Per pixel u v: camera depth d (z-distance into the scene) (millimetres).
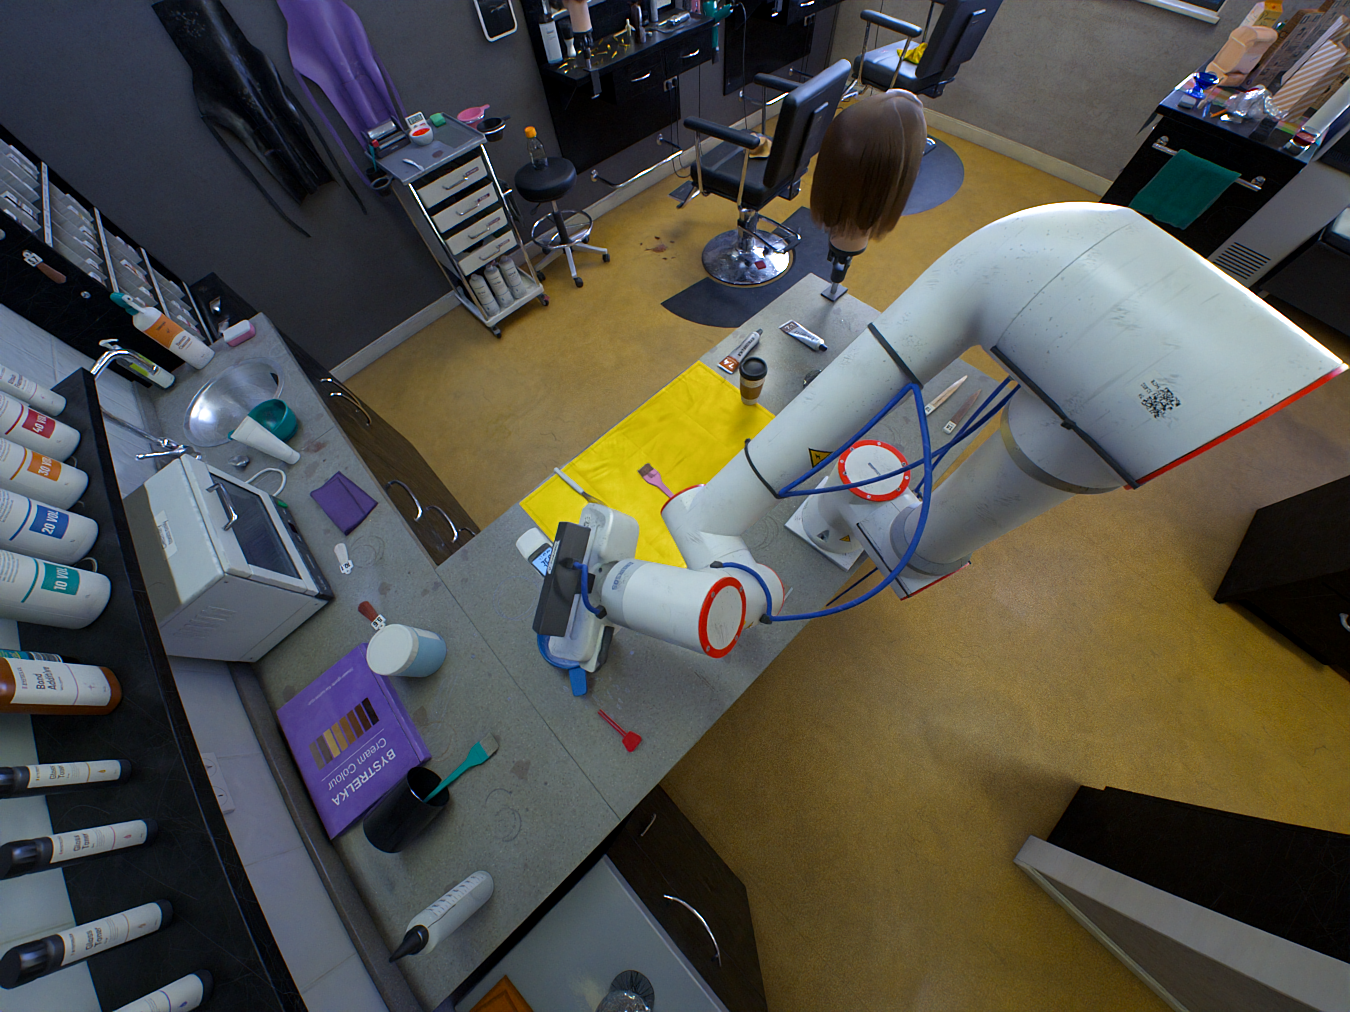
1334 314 1945
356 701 755
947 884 1301
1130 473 256
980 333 313
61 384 696
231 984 341
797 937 1273
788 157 1790
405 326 2396
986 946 1228
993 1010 1162
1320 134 1447
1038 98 2527
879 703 1530
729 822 1412
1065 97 2433
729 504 456
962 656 1574
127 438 966
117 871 381
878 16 2069
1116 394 242
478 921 631
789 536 856
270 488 987
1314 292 1954
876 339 346
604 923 677
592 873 707
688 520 493
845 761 1463
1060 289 251
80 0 986
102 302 989
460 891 584
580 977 649
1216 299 210
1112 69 2205
